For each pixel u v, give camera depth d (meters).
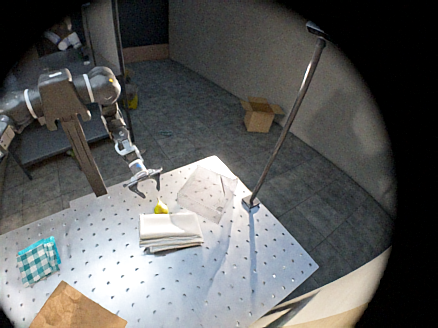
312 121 2.303
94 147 2.260
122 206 0.798
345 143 2.025
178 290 0.598
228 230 0.744
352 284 0.426
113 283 0.601
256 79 2.818
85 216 0.759
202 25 3.308
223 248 0.695
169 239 0.663
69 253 0.656
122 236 0.710
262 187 1.939
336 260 1.445
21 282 0.573
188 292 0.595
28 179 1.893
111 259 0.652
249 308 0.567
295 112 0.498
